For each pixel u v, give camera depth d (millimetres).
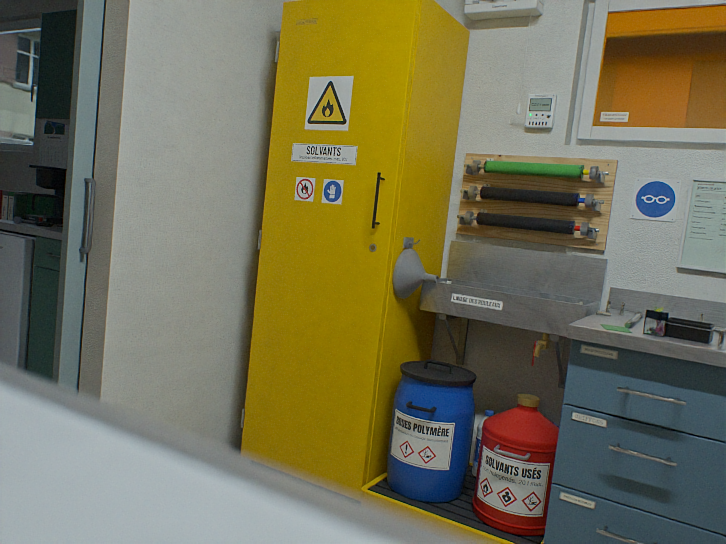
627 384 1713
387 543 246
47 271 3165
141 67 2098
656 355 1675
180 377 2450
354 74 2290
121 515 244
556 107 2426
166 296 2331
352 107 2297
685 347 1608
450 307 2367
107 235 2105
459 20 2622
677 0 2250
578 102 2470
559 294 2404
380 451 2394
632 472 1711
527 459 2006
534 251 2450
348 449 2334
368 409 2287
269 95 2672
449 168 2588
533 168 2385
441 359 2693
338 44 2323
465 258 2597
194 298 2456
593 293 2340
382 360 2303
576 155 2391
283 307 2478
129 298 2187
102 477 275
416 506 2160
